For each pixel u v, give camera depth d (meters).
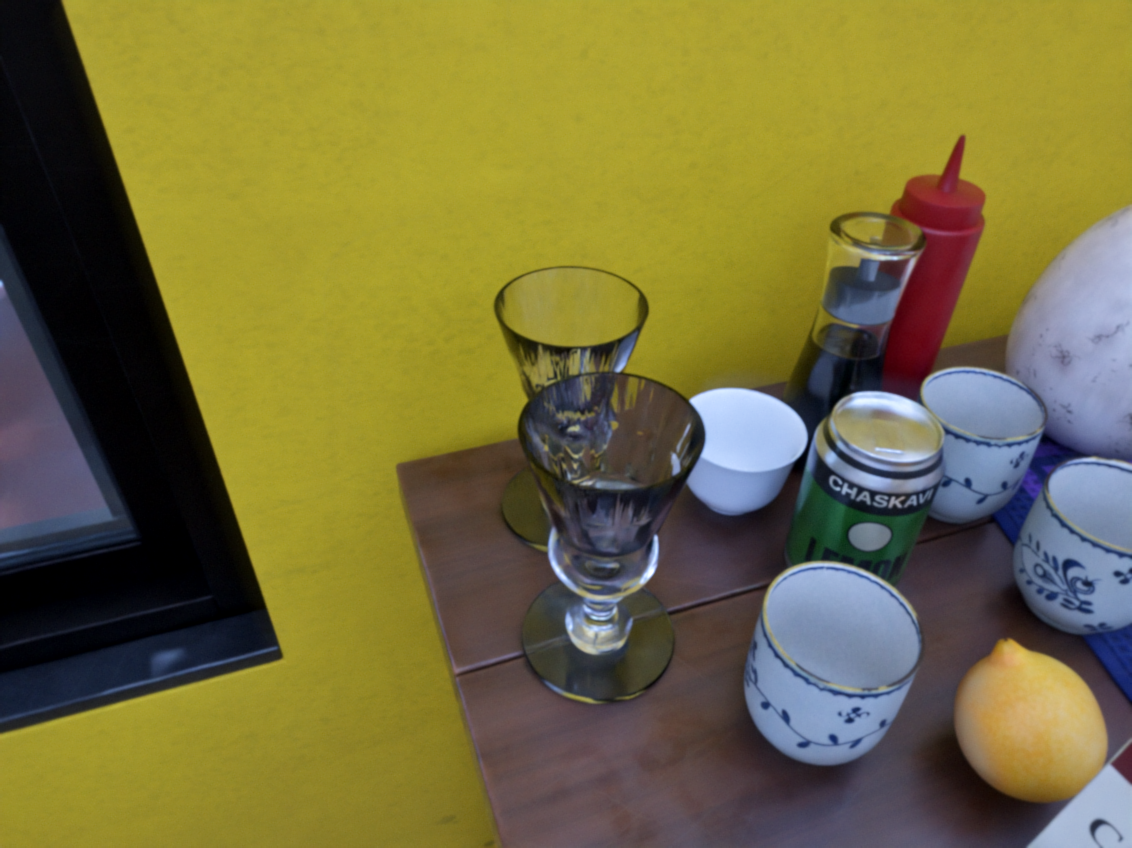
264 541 0.606
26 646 0.654
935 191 0.494
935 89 0.563
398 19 0.424
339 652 0.709
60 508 1.755
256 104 0.426
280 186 0.455
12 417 1.979
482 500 0.536
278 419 0.546
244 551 0.671
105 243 0.490
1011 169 0.632
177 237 0.453
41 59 0.425
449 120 0.464
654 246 0.563
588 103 0.486
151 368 0.548
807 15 0.499
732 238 0.582
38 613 0.672
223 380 0.515
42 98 0.436
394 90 0.445
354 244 0.490
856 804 0.388
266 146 0.440
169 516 0.669
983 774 0.379
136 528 0.671
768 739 0.394
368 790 0.857
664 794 0.390
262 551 0.611
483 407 0.599
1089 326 0.510
